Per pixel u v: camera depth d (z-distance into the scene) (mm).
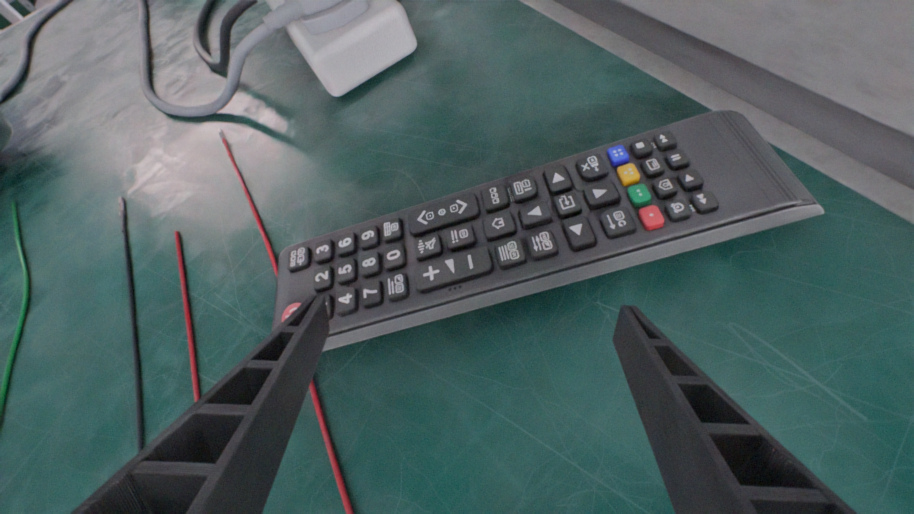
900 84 140
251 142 279
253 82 320
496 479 138
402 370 167
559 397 145
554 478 133
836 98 160
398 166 228
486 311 170
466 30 276
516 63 245
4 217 320
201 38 391
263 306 203
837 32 148
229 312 208
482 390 154
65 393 210
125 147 324
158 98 335
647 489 125
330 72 257
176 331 211
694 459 80
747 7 170
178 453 79
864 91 151
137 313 225
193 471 70
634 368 108
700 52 217
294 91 297
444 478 142
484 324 167
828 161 162
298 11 252
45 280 264
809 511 69
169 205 268
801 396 127
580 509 128
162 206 270
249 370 93
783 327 137
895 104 145
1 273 282
